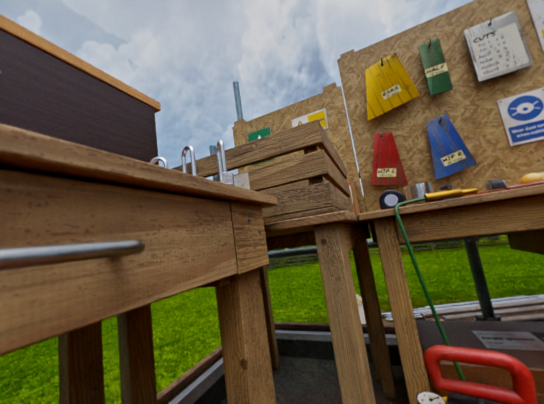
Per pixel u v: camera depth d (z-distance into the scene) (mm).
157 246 205
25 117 336
